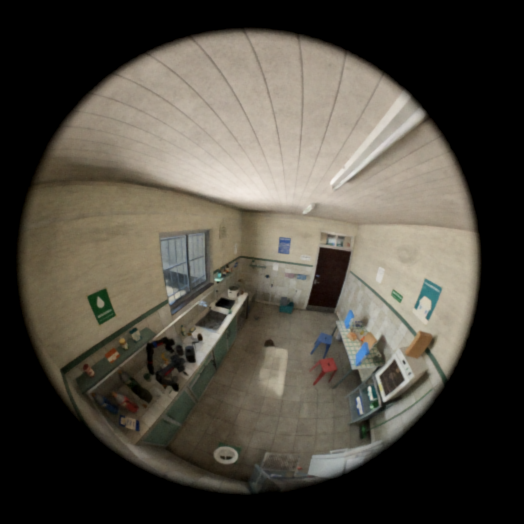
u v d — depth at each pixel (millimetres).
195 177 973
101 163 324
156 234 1246
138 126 225
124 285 915
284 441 622
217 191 1514
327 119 237
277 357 2222
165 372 757
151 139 343
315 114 232
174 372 1069
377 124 139
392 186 466
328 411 947
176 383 854
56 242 247
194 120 298
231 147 536
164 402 670
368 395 733
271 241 3707
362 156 327
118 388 543
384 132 135
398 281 1249
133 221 939
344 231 3010
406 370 383
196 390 1173
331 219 3050
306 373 1785
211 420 947
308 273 3592
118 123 150
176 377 1012
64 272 331
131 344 847
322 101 163
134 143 319
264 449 525
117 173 530
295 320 3384
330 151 434
